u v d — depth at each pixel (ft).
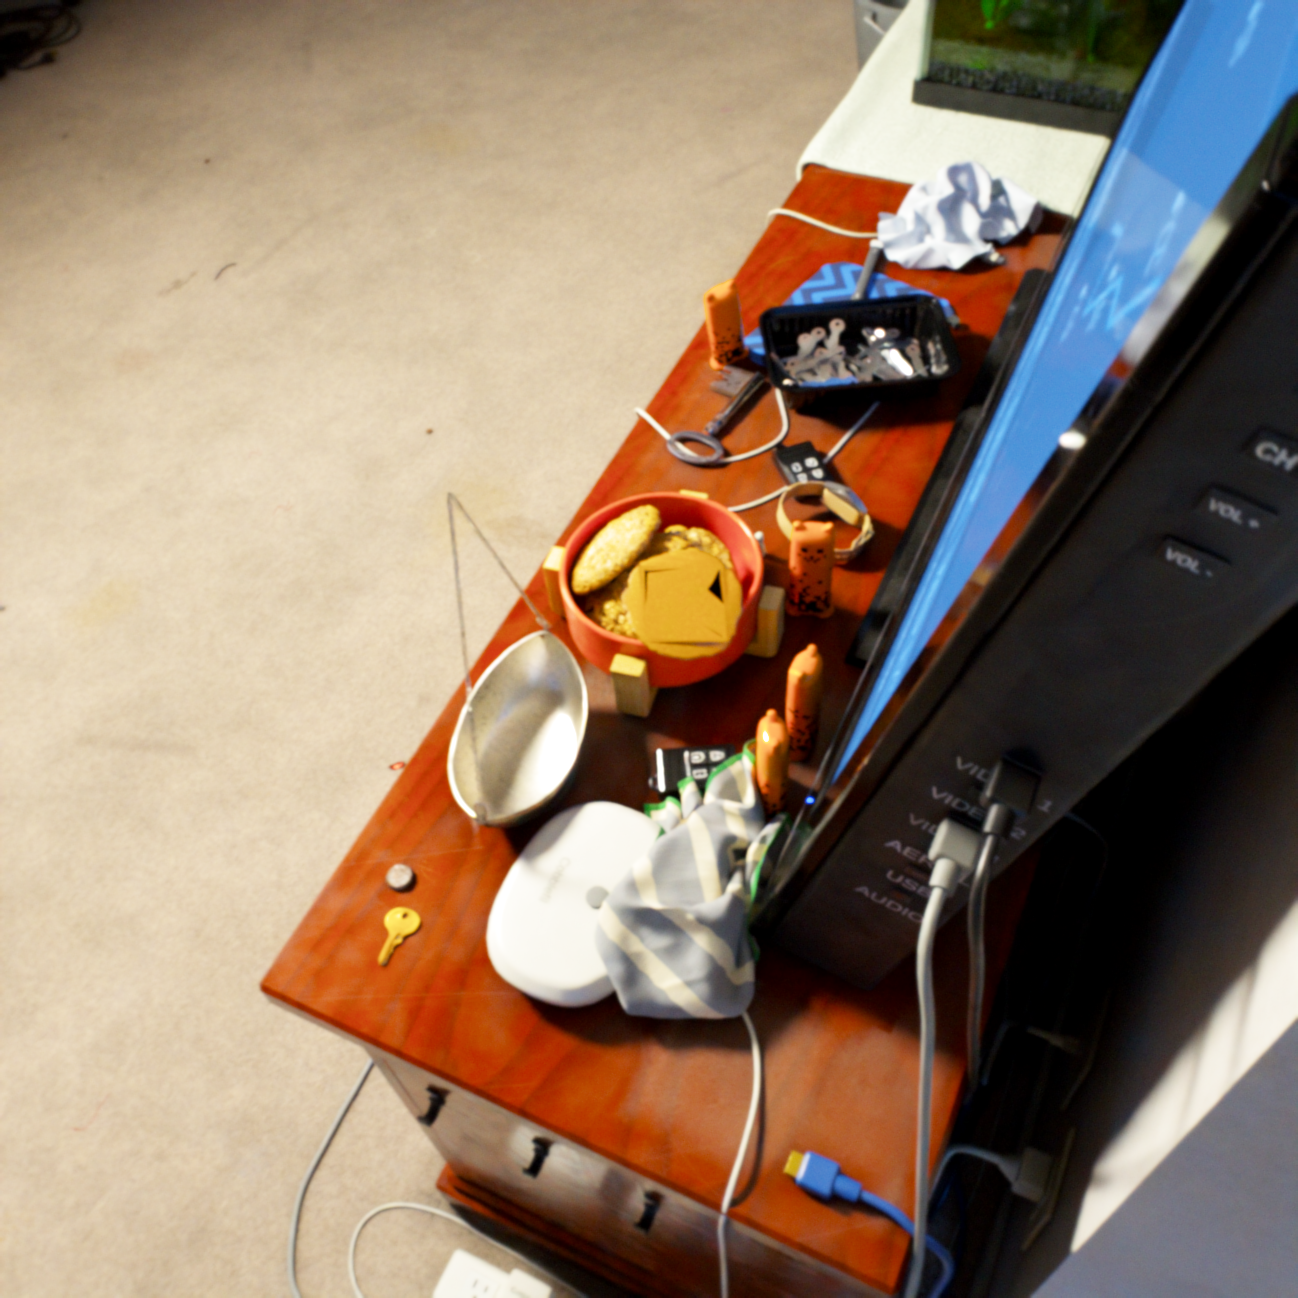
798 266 4.191
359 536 6.316
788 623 3.282
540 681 3.138
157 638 6.010
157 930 5.070
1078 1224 2.557
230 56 9.442
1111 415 1.267
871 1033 2.612
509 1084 2.606
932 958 2.700
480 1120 3.245
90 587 6.245
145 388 7.151
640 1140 2.517
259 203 8.208
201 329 7.443
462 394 6.910
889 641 2.841
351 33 9.514
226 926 5.057
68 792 5.511
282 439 6.800
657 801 2.988
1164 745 4.158
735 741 3.073
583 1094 2.582
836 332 3.826
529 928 2.694
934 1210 4.176
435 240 7.807
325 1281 4.227
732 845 2.788
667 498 3.255
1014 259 4.125
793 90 8.544
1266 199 1.036
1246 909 1.959
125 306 7.639
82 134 8.915
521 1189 3.800
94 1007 4.889
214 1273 4.269
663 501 3.265
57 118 9.079
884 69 4.878
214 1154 4.512
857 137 4.608
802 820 2.665
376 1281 4.215
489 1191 4.111
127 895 5.178
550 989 2.619
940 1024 2.613
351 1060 4.683
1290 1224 1.932
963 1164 4.297
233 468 6.691
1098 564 1.426
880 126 4.644
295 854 5.234
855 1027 2.623
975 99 4.580
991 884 2.794
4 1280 4.308
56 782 5.548
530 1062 2.630
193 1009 4.853
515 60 9.078
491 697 3.094
